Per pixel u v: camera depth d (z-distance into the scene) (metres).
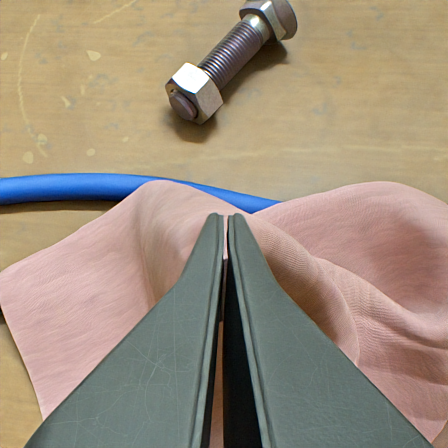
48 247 0.246
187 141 0.267
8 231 0.269
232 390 0.106
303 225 0.226
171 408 0.077
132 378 0.082
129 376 0.083
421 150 0.246
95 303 0.237
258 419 0.076
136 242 0.219
